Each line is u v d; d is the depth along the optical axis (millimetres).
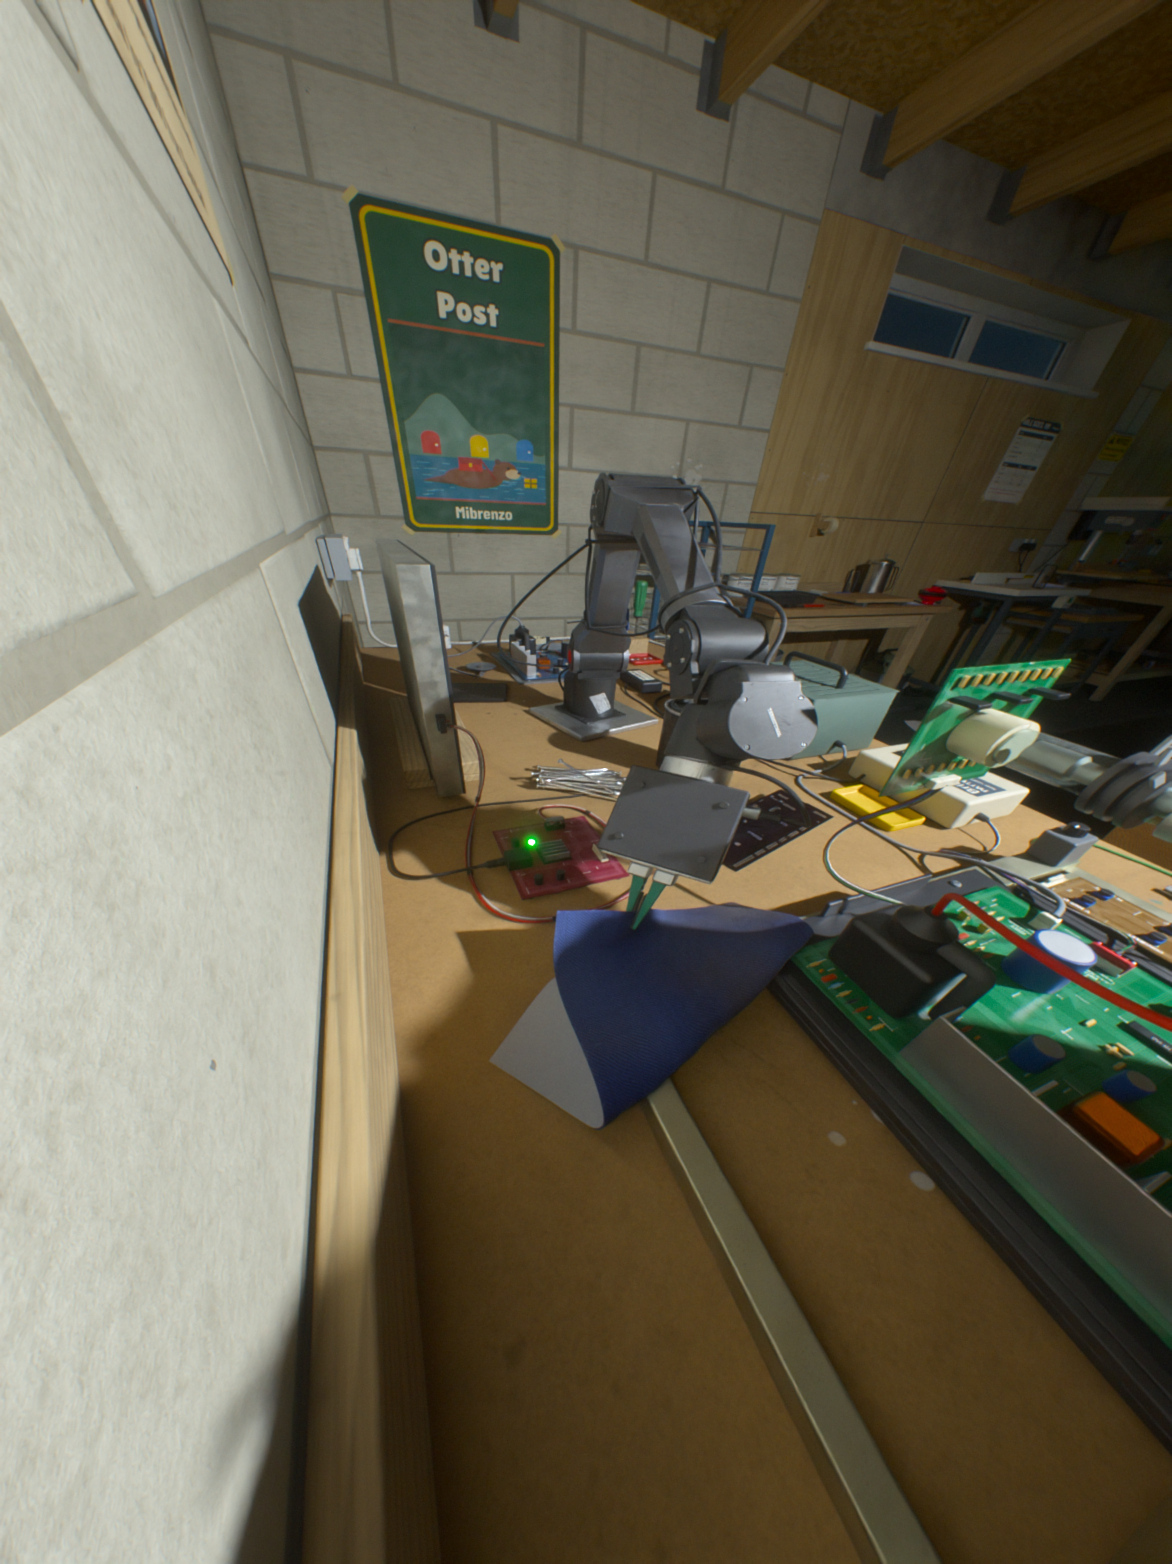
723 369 1780
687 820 347
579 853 485
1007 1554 164
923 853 503
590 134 1322
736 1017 338
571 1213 239
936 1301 217
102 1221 83
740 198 1508
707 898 443
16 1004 76
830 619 2145
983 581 2691
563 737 749
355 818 387
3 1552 58
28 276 127
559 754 695
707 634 341
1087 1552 165
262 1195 139
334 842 358
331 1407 134
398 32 1126
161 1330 90
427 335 1455
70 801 99
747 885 461
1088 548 2884
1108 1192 198
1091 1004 316
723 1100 289
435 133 1234
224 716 198
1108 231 1922
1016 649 3530
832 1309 213
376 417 1531
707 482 2016
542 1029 309
